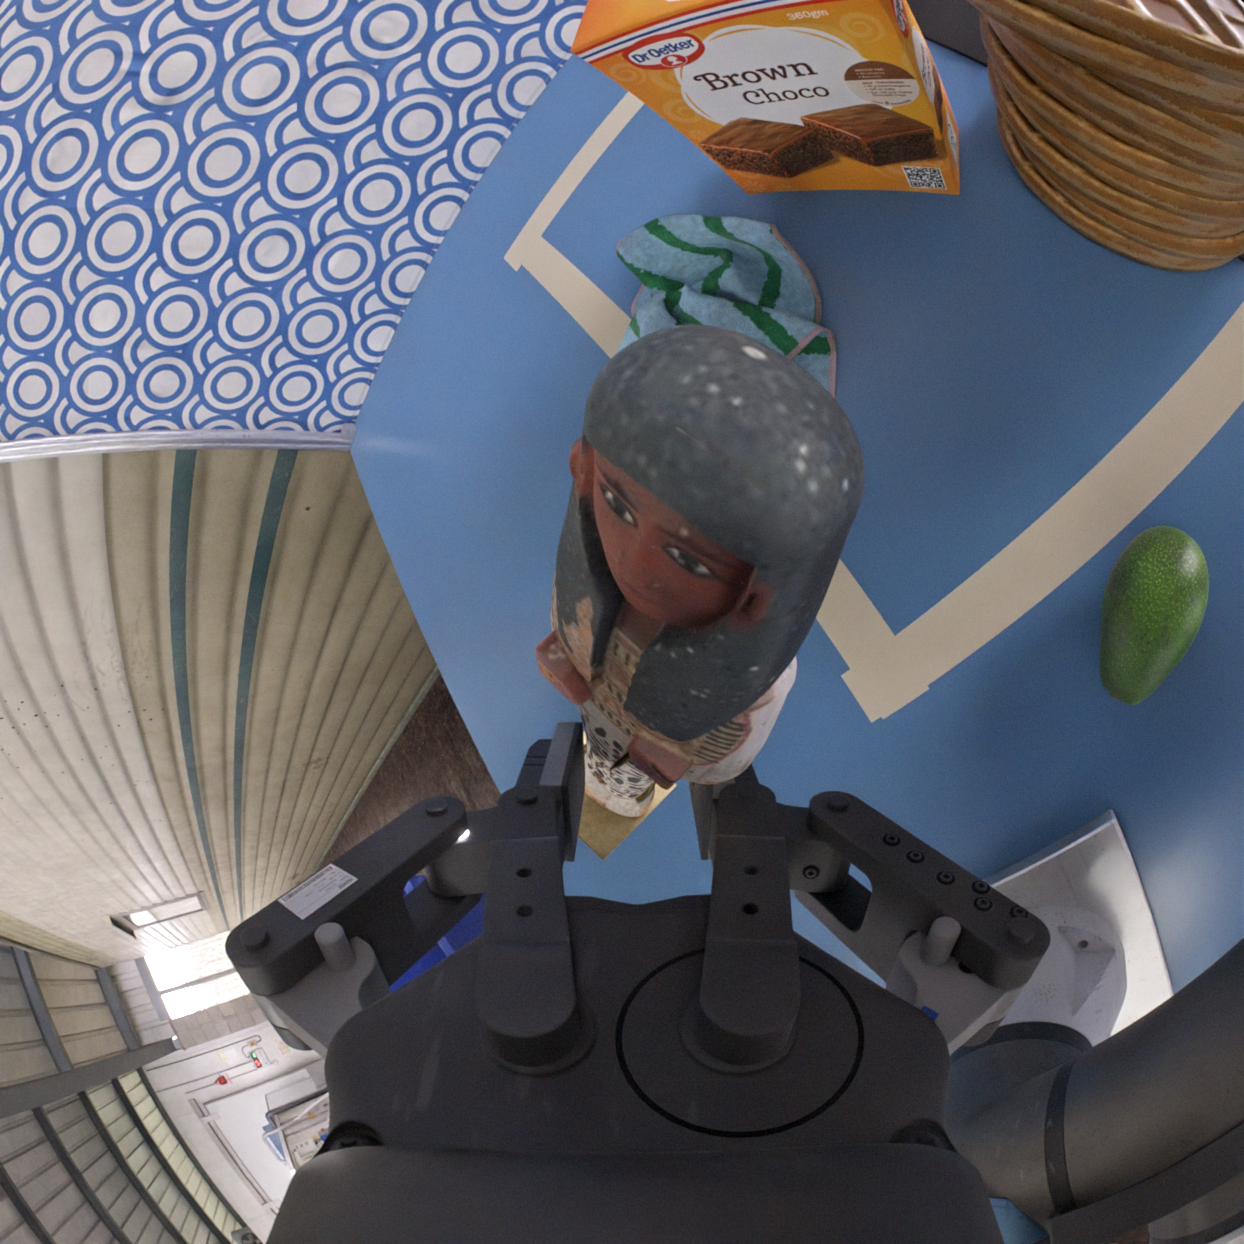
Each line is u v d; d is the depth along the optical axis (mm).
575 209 396
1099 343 179
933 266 232
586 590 70
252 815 2142
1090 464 199
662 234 303
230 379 518
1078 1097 83
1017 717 242
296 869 3566
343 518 1053
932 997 59
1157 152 69
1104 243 151
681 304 313
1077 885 203
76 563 656
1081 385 193
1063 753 224
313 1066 5542
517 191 440
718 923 68
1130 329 164
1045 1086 104
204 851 2181
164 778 1413
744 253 305
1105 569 202
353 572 1228
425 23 265
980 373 231
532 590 483
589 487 59
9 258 183
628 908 81
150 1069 3840
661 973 66
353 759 2251
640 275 328
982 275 214
